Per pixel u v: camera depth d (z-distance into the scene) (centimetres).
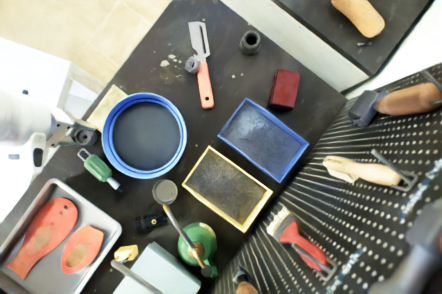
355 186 46.0
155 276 72.6
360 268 32.8
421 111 40.7
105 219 79.8
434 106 39.3
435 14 77.1
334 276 35.9
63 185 76.8
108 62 166.2
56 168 80.3
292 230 49.8
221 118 81.1
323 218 48.4
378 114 56.6
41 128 58.9
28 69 94.7
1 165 59.4
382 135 49.4
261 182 80.9
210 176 78.2
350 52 82.0
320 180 60.5
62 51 166.0
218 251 80.4
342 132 68.0
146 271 72.6
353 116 54.5
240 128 78.6
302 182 69.6
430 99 39.1
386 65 85.0
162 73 81.2
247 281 54.7
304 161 79.6
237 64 81.5
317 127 81.4
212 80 81.3
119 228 76.7
